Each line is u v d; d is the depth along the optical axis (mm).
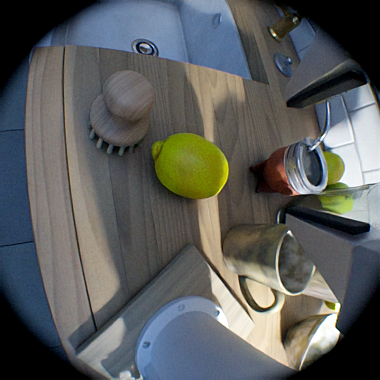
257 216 314
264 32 415
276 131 370
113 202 210
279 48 436
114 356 176
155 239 227
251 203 311
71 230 186
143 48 538
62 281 175
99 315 187
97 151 208
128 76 144
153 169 237
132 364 182
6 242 785
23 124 875
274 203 339
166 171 192
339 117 421
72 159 194
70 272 180
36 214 172
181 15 614
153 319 194
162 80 259
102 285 193
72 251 184
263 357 132
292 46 478
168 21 602
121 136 184
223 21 450
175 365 147
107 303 193
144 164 232
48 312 828
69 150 194
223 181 211
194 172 188
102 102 177
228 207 287
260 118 351
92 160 204
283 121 388
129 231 214
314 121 462
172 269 220
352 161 411
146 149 236
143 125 195
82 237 190
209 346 150
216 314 233
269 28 422
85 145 202
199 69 294
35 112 180
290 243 253
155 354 176
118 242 207
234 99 323
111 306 194
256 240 221
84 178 198
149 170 234
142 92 149
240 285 252
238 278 259
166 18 599
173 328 187
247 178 314
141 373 176
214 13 472
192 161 185
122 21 517
